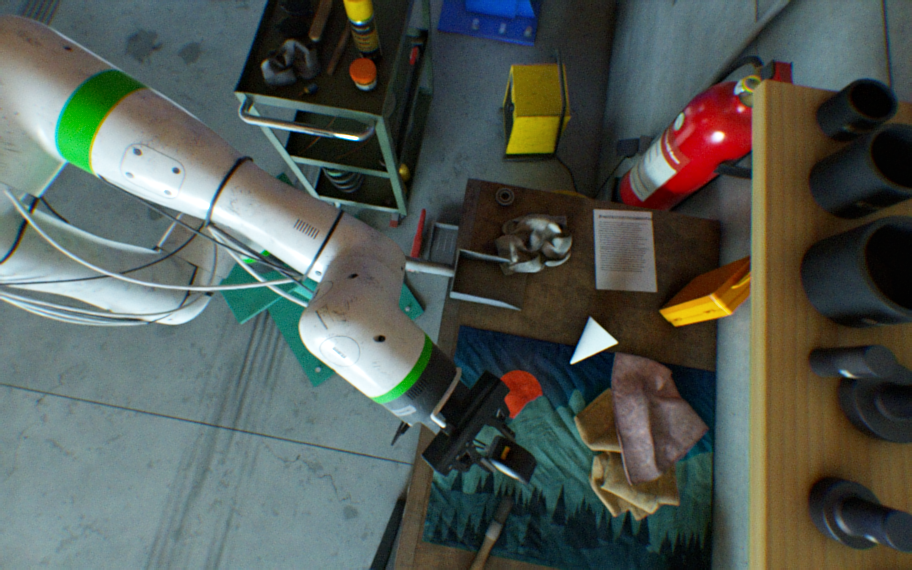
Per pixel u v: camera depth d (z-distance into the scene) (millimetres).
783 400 419
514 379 799
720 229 880
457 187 1872
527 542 732
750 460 423
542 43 2063
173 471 1579
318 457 1597
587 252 862
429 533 734
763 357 430
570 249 864
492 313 830
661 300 840
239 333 1706
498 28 2062
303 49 1095
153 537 1525
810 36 720
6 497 1552
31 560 1504
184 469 1581
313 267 530
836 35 664
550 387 796
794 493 398
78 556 1508
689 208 1024
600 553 729
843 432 412
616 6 2112
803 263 448
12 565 1499
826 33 685
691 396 795
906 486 401
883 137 433
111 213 1825
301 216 513
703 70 1079
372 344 439
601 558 727
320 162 1373
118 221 1817
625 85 1724
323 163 1376
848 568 383
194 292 787
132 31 2054
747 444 696
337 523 1543
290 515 1548
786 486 400
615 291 843
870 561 385
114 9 2085
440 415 509
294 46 1087
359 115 1066
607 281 848
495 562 725
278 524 1540
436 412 436
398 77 1485
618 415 766
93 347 1686
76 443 1599
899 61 550
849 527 369
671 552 731
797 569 383
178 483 1570
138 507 1549
